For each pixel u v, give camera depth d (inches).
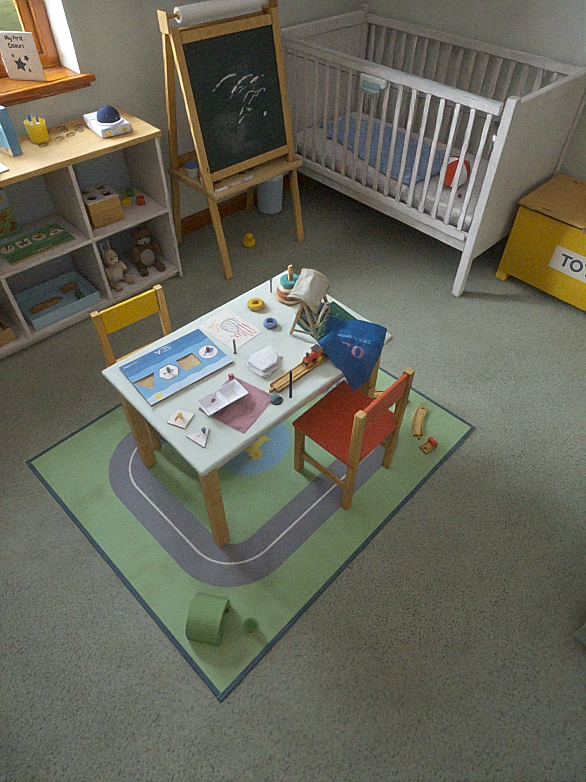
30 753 53.47
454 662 60.03
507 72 106.90
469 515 72.92
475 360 94.24
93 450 79.06
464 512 73.23
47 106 87.06
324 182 120.23
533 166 98.68
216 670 58.85
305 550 68.78
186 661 59.59
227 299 105.00
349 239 121.06
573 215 95.29
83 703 56.58
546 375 91.96
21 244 88.41
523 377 91.53
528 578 66.93
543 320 102.29
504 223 103.96
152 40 93.23
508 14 101.44
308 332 67.02
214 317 70.39
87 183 97.70
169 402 60.02
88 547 68.71
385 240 121.05
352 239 121.09
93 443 79.95
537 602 64.87
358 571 67.15
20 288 99.57
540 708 57.04
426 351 95.62
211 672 58.70
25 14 84.27
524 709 56.94
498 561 68.41
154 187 97.82
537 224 99.40
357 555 68.63
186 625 59.39
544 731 55.59
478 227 95.14
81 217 88.31
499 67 105.67
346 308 72.30
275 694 57.49
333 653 60.45
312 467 77.69
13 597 64.13
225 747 54.11
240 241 119.65
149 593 64.58
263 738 54.71
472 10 105.74
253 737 54.75
